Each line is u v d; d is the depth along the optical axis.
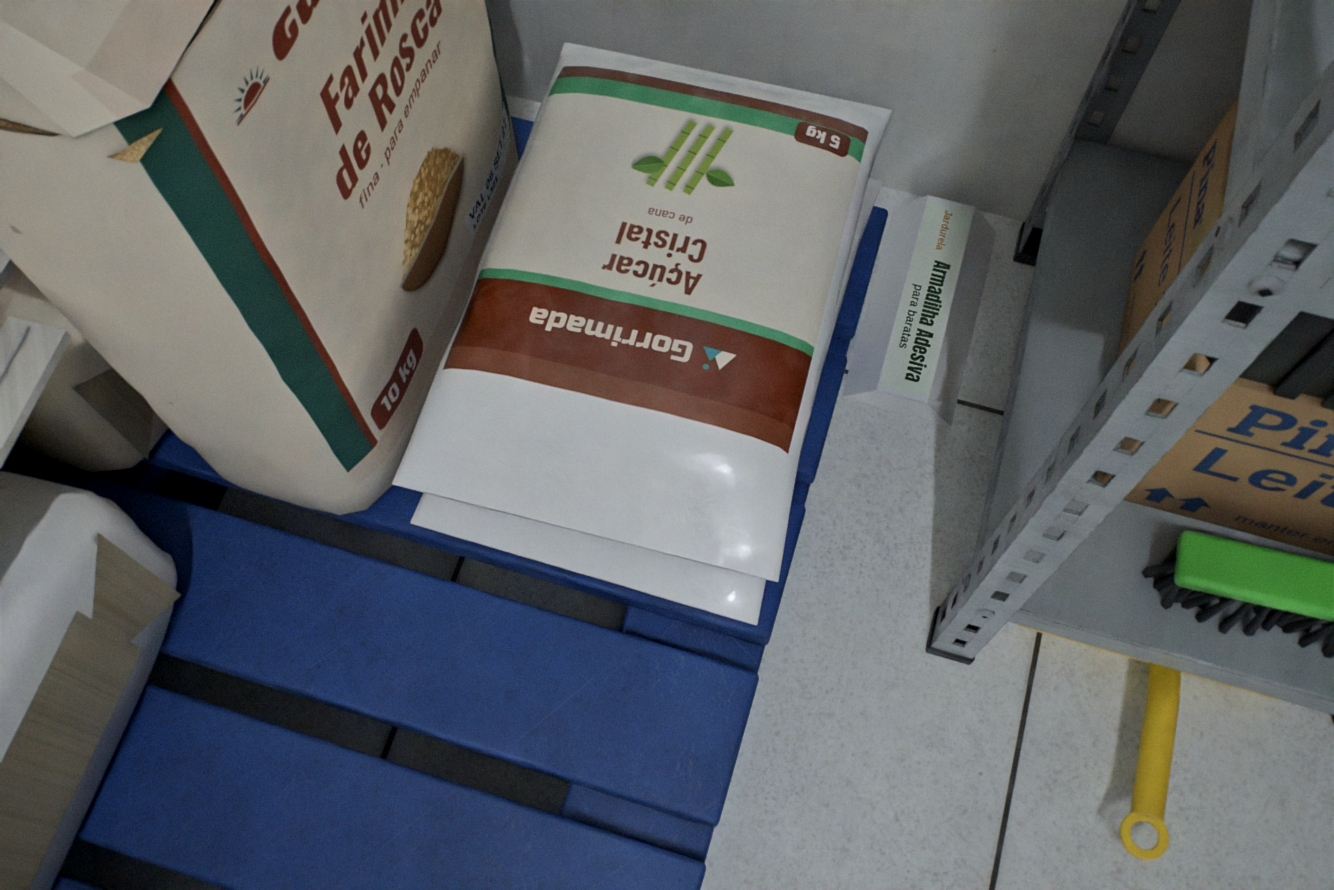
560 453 0.676
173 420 0.692
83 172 0.446
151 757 0.741
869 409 1.002
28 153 0.438
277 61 0.499
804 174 0.737
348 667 0.763
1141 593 0.792
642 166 0.737
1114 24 0.853
